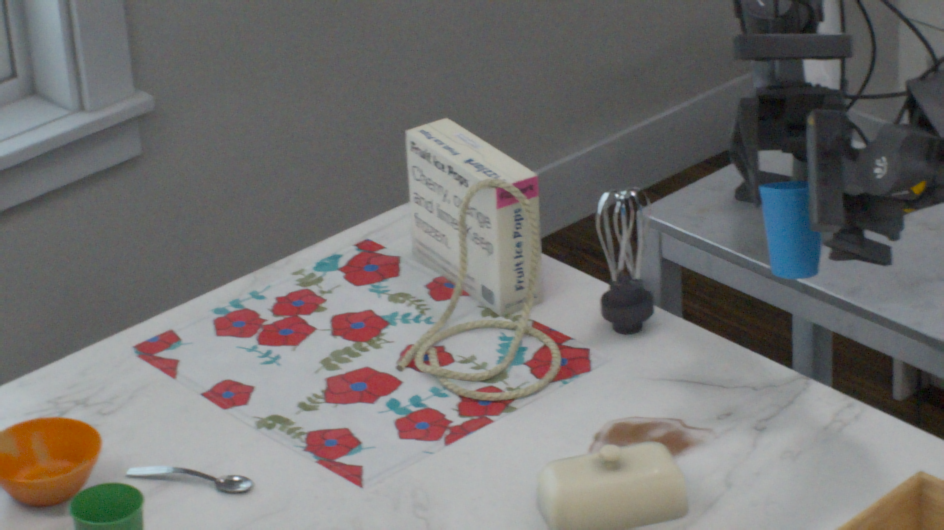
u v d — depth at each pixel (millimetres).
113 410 3189
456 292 3316
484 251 3314
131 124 4665
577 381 3189
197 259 4885
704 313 5155
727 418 3102
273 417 3155
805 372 3841
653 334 3273
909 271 3343
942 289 3301
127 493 2866
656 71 5546
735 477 2996
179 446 3113
